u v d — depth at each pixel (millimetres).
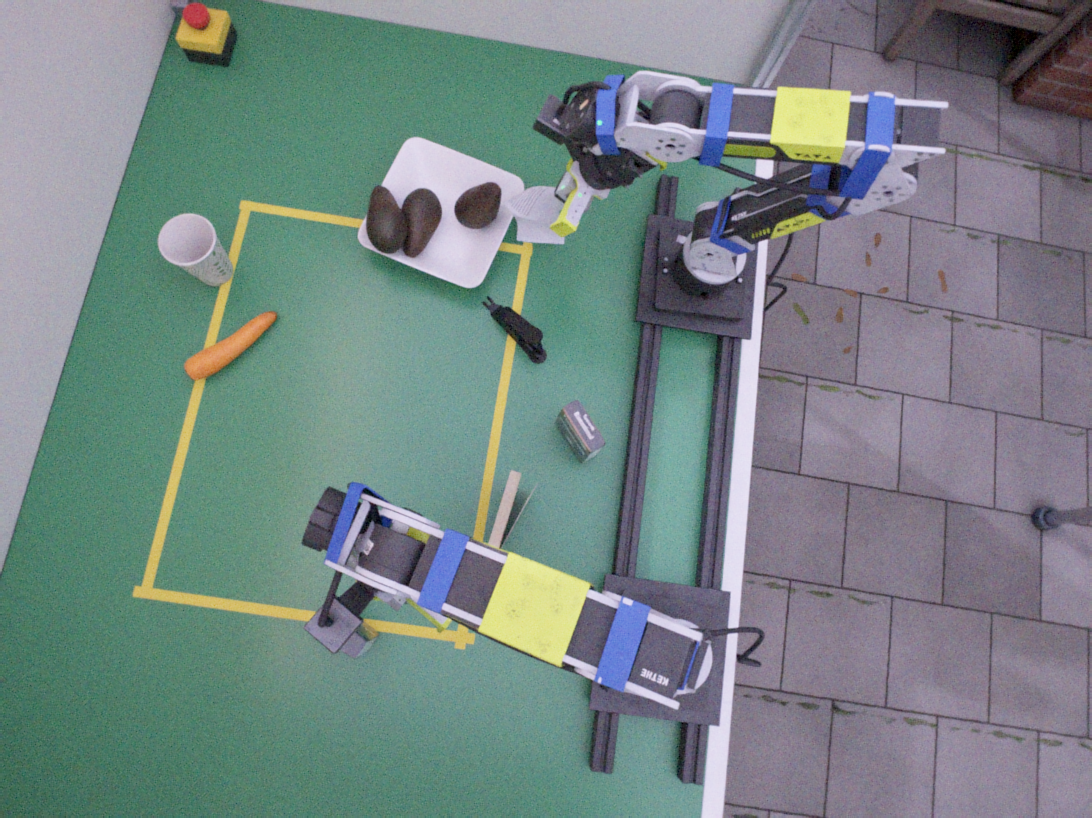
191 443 1034
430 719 977
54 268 990
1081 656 1957
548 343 1110
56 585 977
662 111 746
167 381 1051
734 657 1030
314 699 971
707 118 743
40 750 930
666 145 767
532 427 1079
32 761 926
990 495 2040
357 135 1164
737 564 1060
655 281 1104
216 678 967
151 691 957
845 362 2096
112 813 920
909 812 1831
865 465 2031
